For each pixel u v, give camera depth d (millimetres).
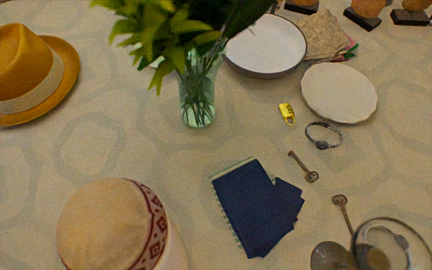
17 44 568
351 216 496
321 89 632
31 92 574
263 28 736
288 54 689
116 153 551
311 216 495
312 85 637
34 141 561
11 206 492
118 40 719
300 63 629
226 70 672
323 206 505
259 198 493
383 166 549
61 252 373
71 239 368
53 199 501
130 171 532
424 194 520
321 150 565
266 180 511
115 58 686
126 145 561
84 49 700
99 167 535
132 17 311
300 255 461
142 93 631
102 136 571
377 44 734
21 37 554
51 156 545
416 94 648
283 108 601
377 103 631
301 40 681
